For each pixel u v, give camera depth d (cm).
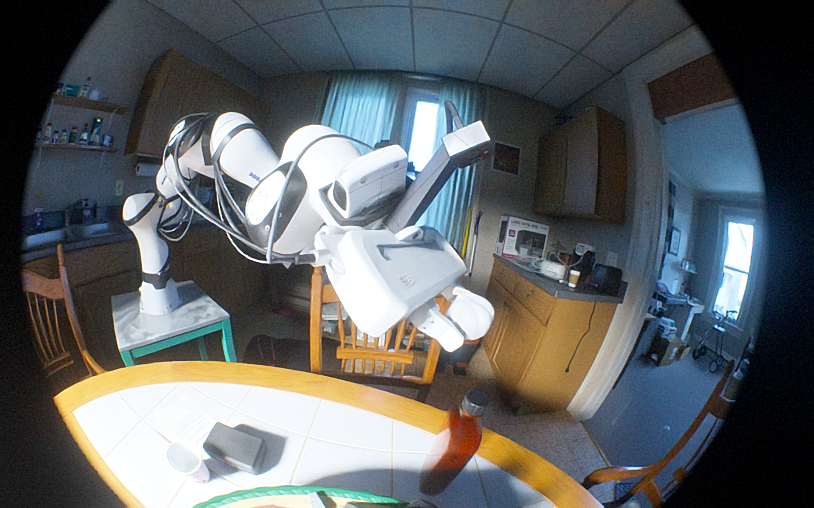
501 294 176.7
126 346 27.2
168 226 95.1
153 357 77.6
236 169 34.4
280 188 23.8
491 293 198.5
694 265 159.3
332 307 192.4
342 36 137.1
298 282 231.2
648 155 73.6
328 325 178.1
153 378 24.6
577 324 100.8
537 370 106.7
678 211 164.2
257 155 35.4
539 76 139.6
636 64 57.9
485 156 20.9
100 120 39.5
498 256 191.9
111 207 72.4
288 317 205.6
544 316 105.7
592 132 103.5
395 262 17.8
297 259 13.2
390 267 16.7
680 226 166.2
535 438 89.1
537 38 95.3
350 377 72.4
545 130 185.0
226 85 131.2
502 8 79.8
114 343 49.0
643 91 62.4
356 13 107.7
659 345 132.2
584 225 149.3
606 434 71.2
